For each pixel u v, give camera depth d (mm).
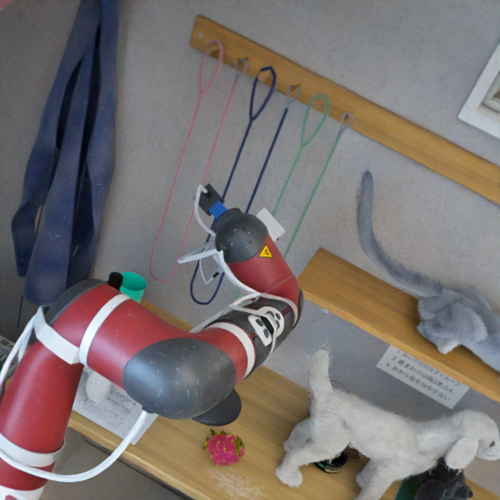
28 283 1873
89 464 2301
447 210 1467
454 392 1701
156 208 1742
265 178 1585
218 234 1182
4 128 1786
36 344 890
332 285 1526
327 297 1487
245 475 1595
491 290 1526
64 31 1576
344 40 1362
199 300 1849
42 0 1556
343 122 1432
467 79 1317
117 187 1752
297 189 1570
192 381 835
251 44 1417
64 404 945
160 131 1621
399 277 1454
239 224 1160
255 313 1022
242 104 1511
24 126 1759
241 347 941
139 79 1571
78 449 2329
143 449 1553
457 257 1514
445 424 1462
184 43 1486
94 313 855
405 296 1592
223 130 1561
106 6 1403
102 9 1400
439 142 1381
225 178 1624
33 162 1711
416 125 1386
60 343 871
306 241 1633
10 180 1871
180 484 1527
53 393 919
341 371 1799
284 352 1836
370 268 1608
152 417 1627
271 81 1442
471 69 1305
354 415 1482
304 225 1612
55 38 1594
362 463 1743
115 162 1714
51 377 904
